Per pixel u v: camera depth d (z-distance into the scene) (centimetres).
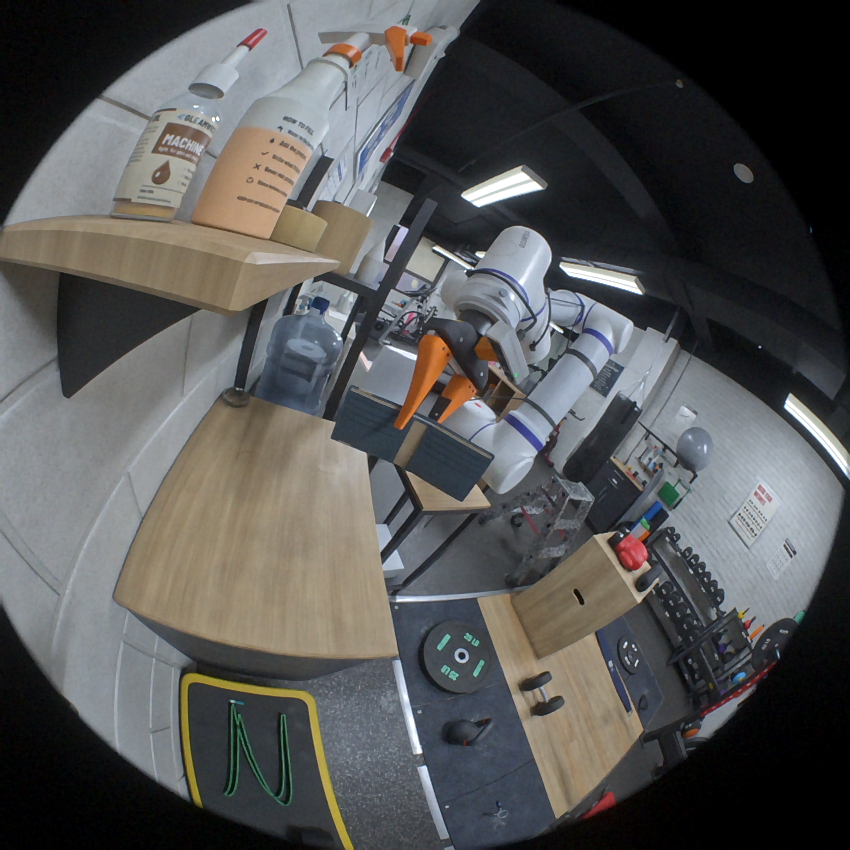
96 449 16.7
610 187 142.5
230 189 13.0
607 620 90.2
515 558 195.2
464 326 31.3
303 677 54.3
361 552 48.4
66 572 8.4
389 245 118.9
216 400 63.5
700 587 127.8
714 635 78.9
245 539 38.5
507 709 77.5
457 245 601.4
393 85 47.0
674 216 103.1
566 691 88.8
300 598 34.8
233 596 29.2
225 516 39.8
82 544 12.8
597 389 385.0
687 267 118.5
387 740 54.7
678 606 136.7
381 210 349.4
